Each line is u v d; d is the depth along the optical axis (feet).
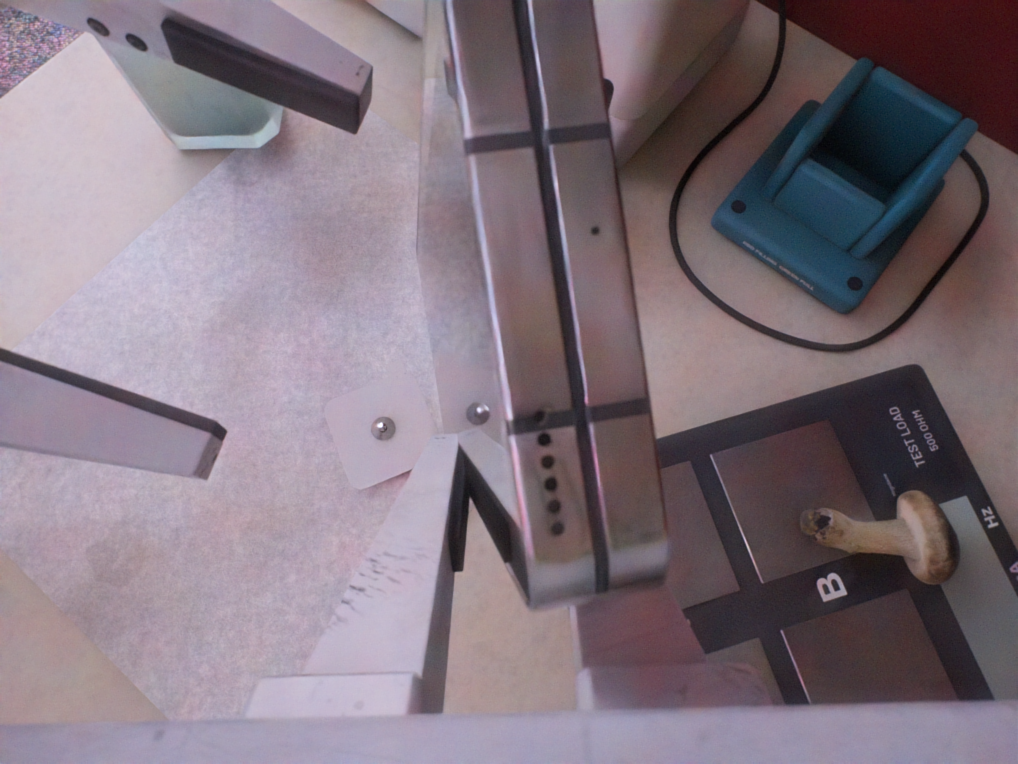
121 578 1.036
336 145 1.275
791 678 0.918
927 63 1.284
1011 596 0.950
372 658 0.286
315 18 1.381
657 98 1.110
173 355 1.146
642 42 0.957
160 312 1.170
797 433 1.017
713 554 0.962
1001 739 0.173
